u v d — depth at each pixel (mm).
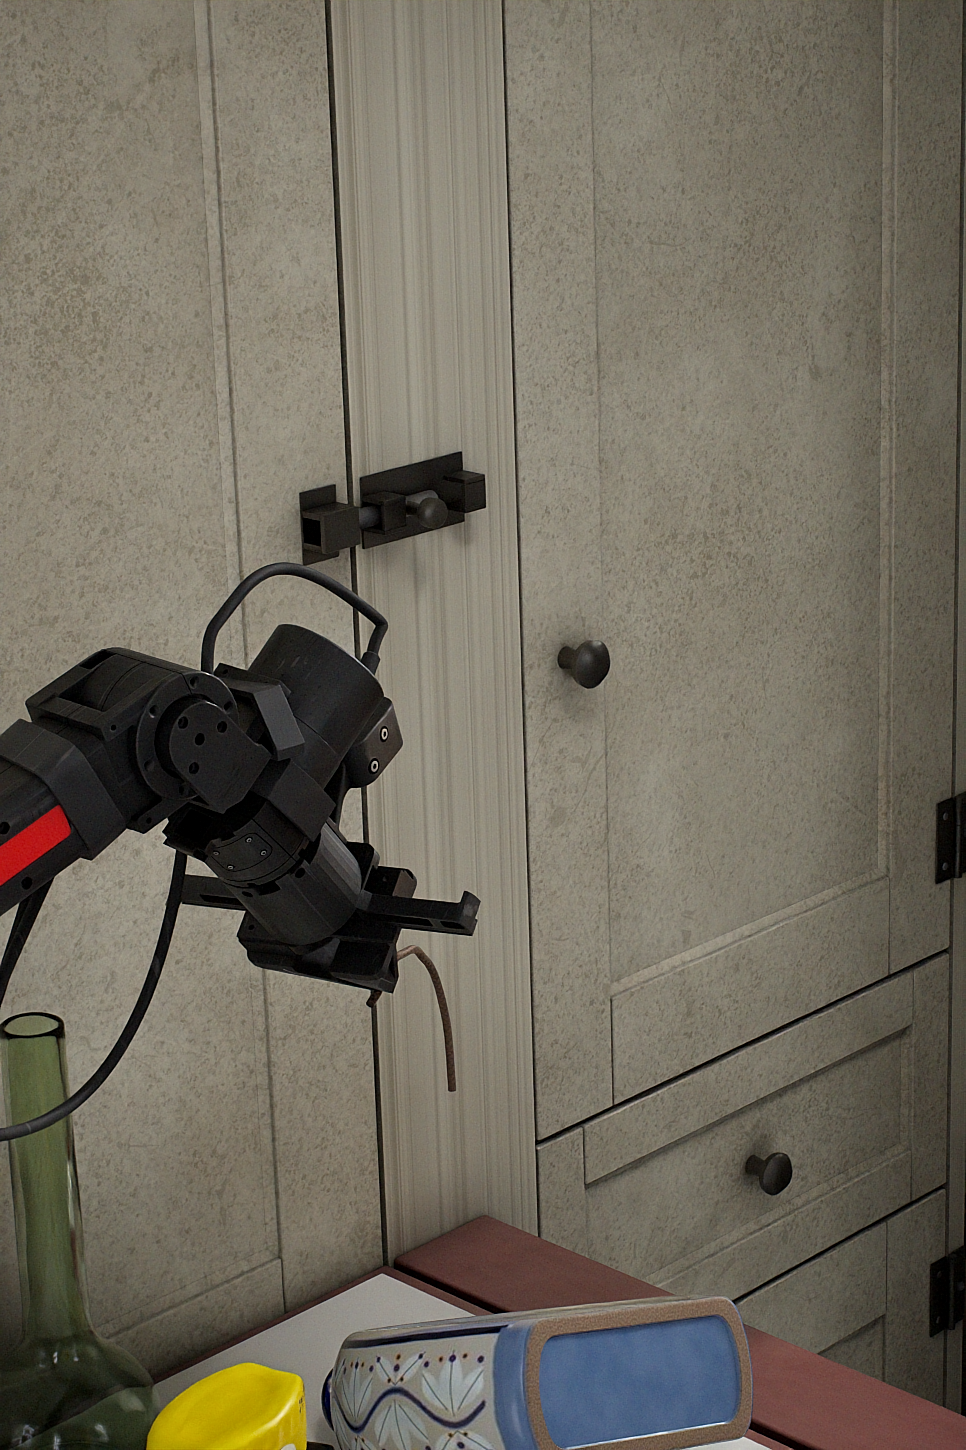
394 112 1845
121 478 1763
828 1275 2394
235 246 1779
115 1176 1863
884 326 2224
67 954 1803
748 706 2201
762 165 2099
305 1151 1963
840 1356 2440
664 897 2177
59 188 1693
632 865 2145
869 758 2314
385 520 1876
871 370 2225
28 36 1660
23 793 1401
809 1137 2354
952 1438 1807
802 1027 2308
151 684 1439
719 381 2111
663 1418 1667
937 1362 2527
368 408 1877
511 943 2062
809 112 2122
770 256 2123
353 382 1864
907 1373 2499
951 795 2392
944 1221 2494
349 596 1609
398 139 1852
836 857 2309
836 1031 2340
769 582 2191
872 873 2343
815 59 2116
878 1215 2426
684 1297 1747
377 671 1926
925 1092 2439
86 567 1757
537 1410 1605
